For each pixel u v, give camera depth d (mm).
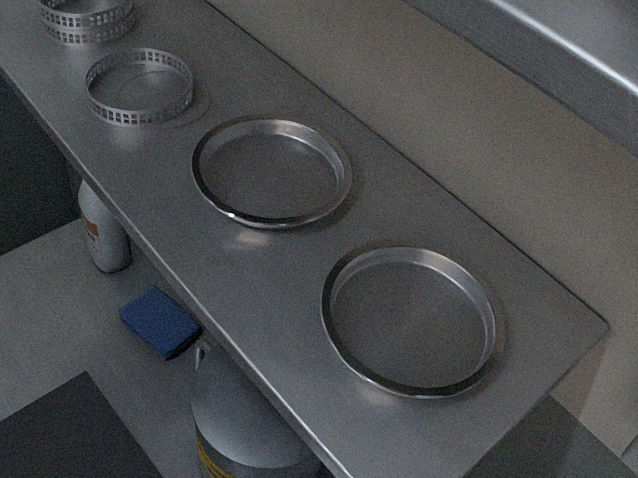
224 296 466
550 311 491
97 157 544
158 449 834
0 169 1372
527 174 499
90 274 1003
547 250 515
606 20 173
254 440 673
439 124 548
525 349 466
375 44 564
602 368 521
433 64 523
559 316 489
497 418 426
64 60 628
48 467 794
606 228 463
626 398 513
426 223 537
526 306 492
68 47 644
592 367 529
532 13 169
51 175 1483
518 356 461
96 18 630
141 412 865
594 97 163
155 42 664
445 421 421
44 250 1023
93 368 899
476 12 179
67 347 915
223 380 713
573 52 162
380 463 397
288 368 434
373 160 581
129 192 522
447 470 399
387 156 587
